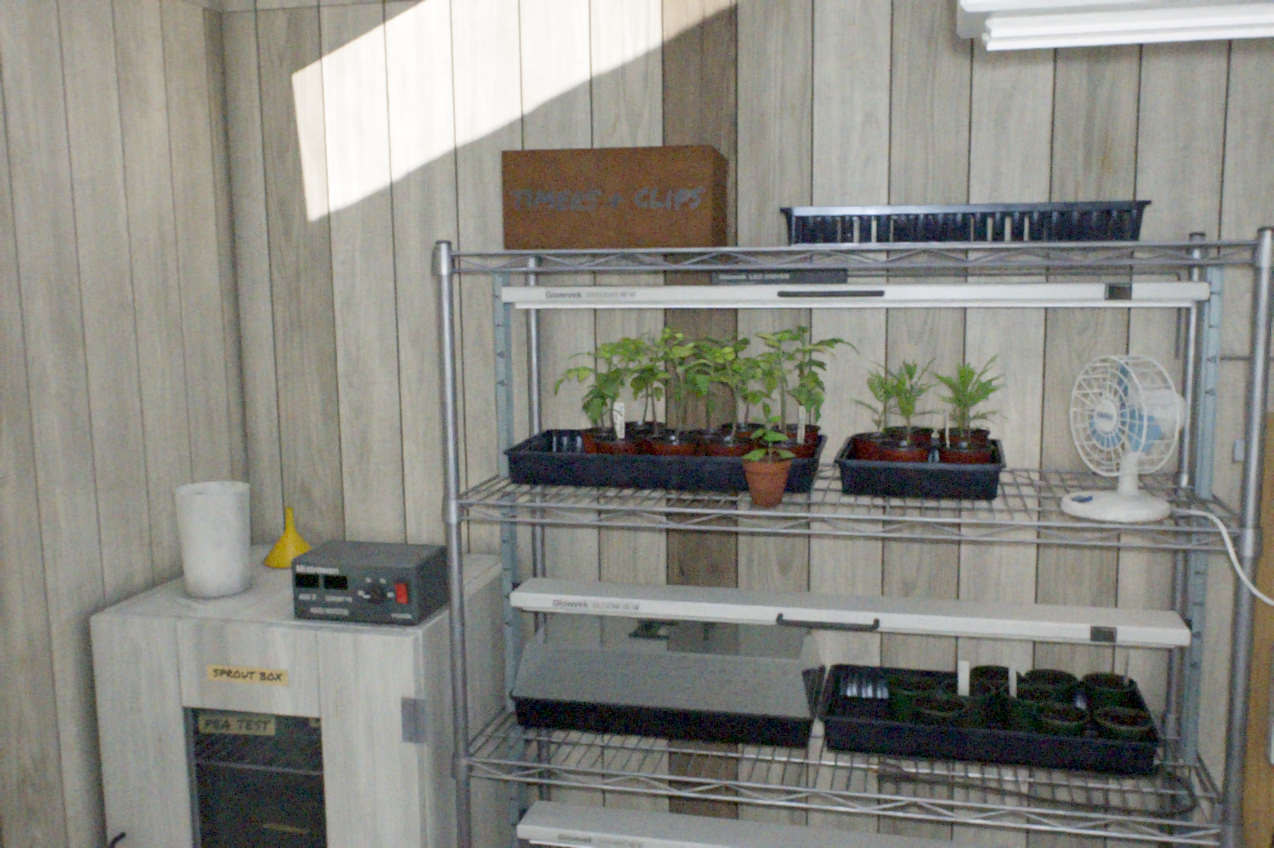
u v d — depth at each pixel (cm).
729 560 233.5
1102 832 176.8
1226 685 215.3
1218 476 210.7
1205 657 215.5
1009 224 212.8
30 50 191.2
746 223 223.5
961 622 194.3
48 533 197.4
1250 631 167.8
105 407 210.5
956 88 211.7
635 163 188.3
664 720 205.9
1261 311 161.7
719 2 219.0
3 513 187.6
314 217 243.6
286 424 251.7
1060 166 209.5
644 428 215.6
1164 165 205.6
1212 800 186.6
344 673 194.2
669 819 220.0
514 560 218.7
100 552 210.4
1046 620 192.5
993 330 216.0
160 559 226.6
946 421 191.0
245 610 206.0
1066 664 221.4
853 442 217.2
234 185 246.7
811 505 228.2
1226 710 216.0
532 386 233.1
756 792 239.0
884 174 216.6
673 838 212.8
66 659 202.1
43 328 195.3
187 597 214.5
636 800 245.3
